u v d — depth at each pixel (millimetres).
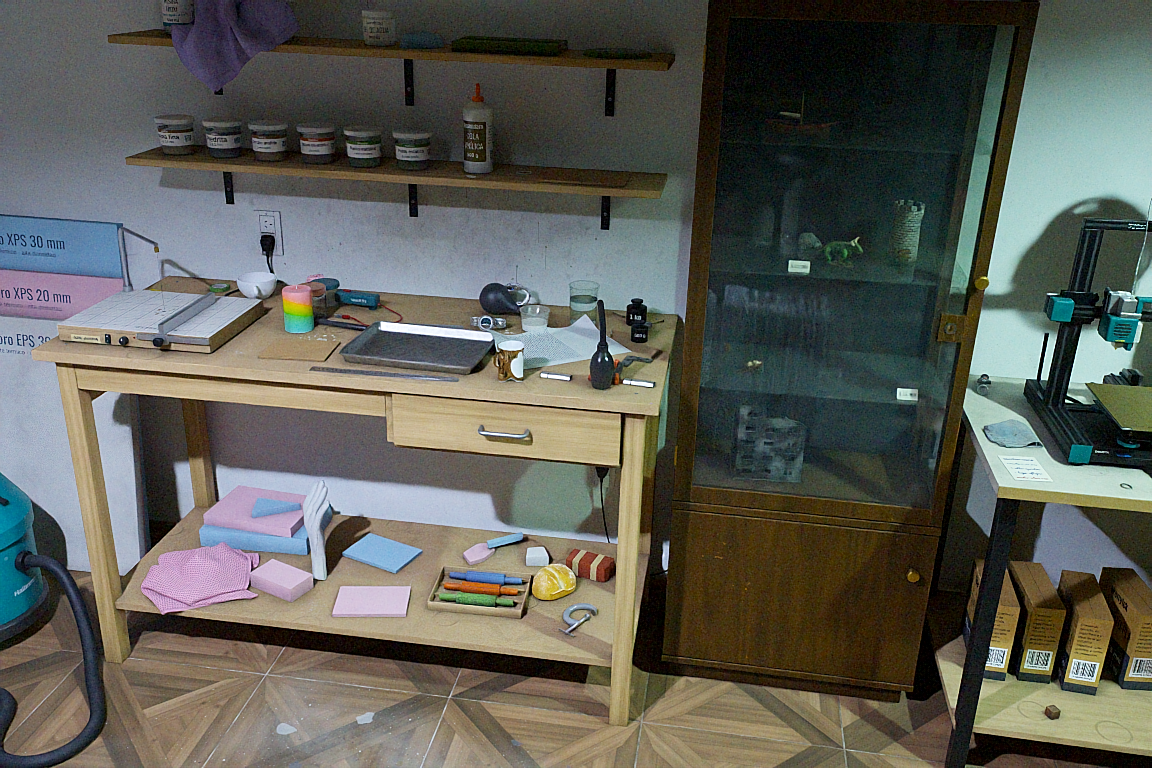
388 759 2417
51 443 2997
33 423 2990
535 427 2252
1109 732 2364
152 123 2754
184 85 2702
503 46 2354
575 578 2733
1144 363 2585
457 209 2711
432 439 2302
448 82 2593
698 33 2460
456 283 2788
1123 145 2409
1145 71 2347
